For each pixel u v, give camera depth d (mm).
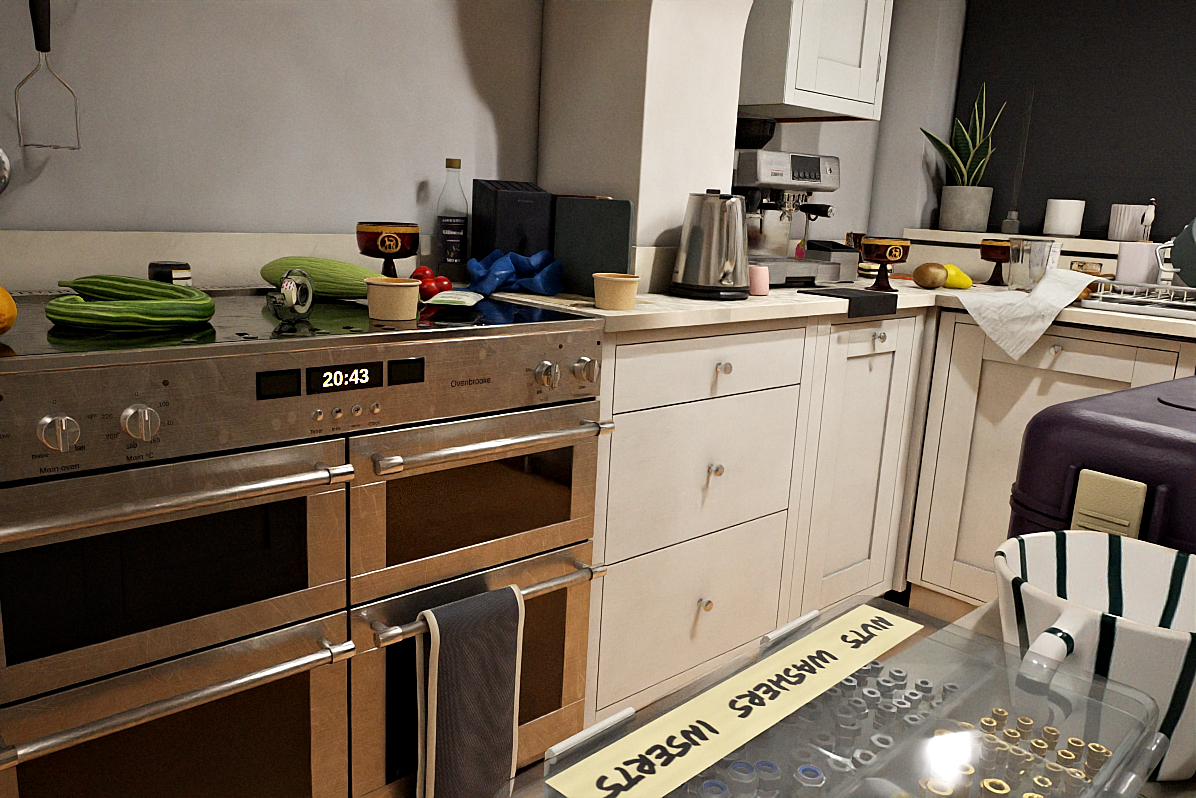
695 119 2072
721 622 2081
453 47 2022
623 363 1709
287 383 1249
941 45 3047
